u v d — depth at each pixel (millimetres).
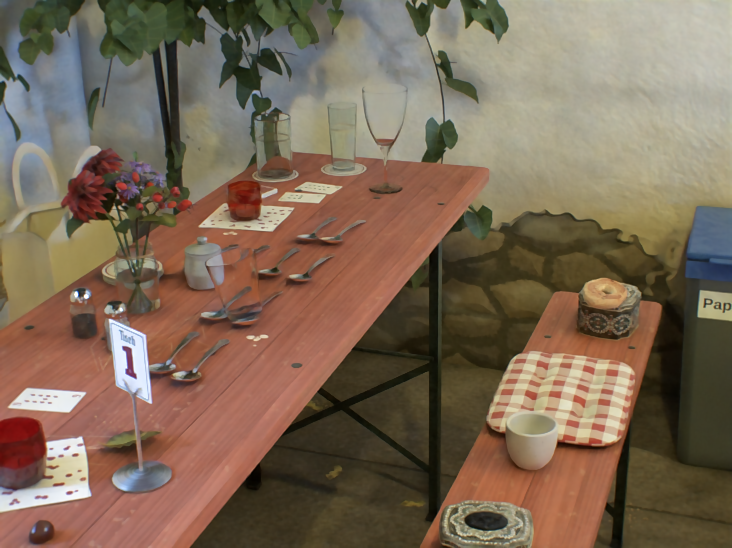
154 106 3467
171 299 1956
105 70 3477
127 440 1500
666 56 2914
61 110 3426
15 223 2382
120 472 1424
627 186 3071
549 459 1965
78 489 1400
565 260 3203
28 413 1585
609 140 3041
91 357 1748
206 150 3464
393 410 3175
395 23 3124
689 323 2744
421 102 3181
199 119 3433
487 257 3279
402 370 3404
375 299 1944
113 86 3488
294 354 1748
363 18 3149
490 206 3221
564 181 3123
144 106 3478
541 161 3124
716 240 2736
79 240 2426
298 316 1882
